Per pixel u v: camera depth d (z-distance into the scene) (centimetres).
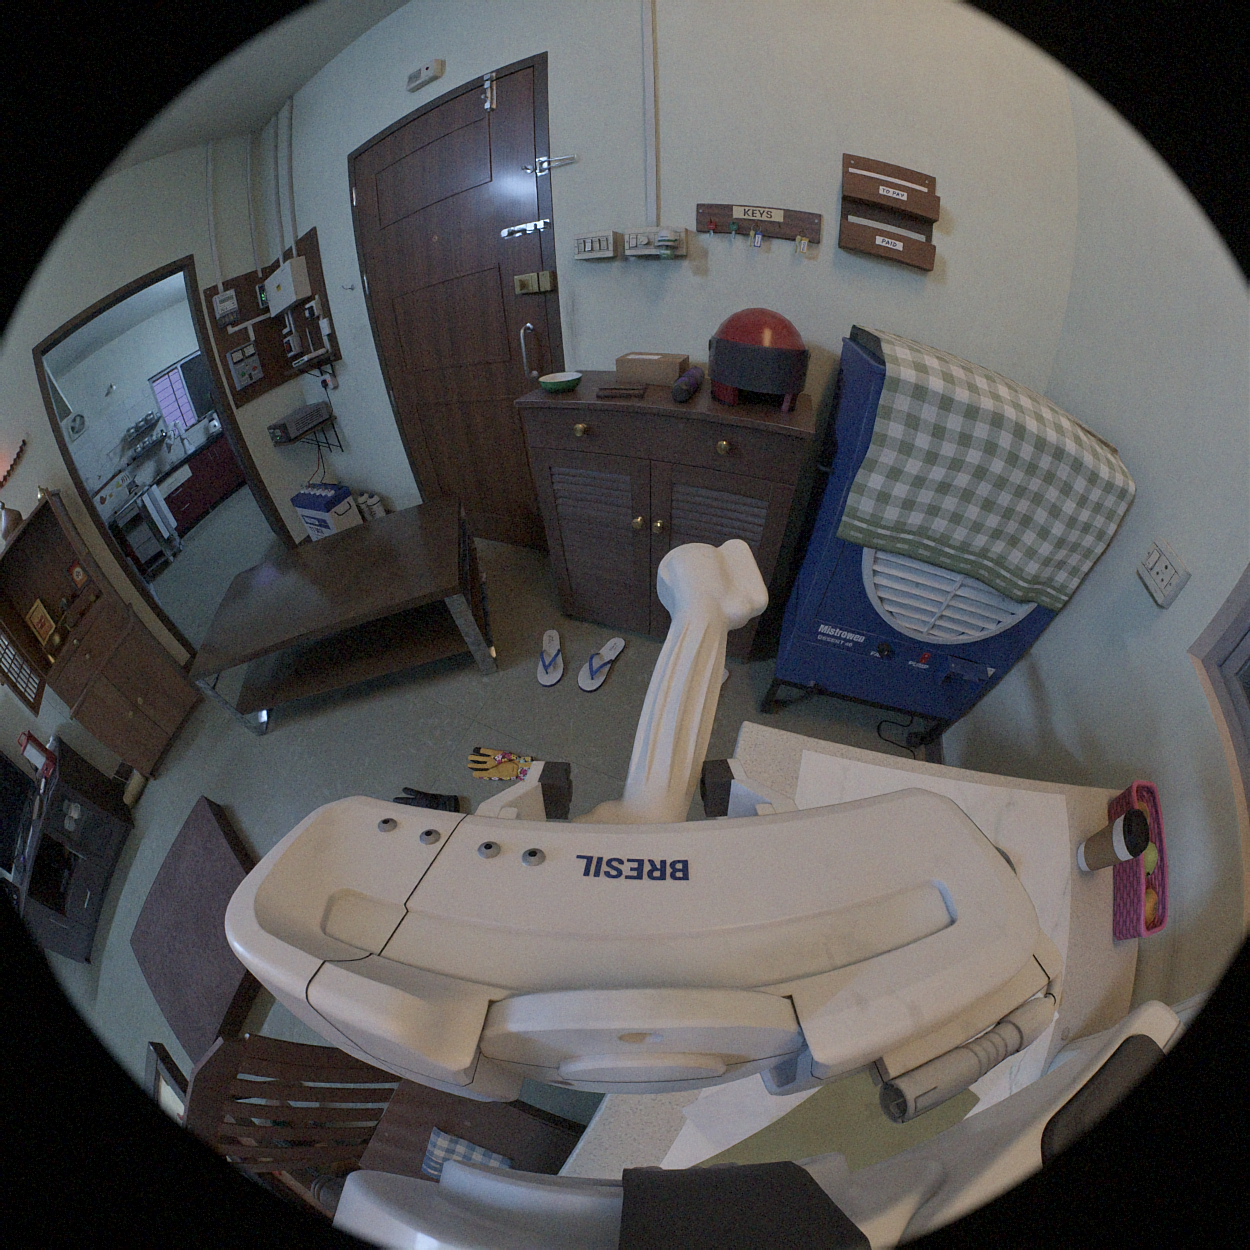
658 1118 13.3
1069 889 19.6
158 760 85.6
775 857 8.0
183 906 43.6
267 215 68.9
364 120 40.3
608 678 135.9
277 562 120.3
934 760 100.2
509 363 120.6
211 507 288.0
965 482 50.4
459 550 120.3
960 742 90.0
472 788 106.7
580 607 145.5
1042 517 46.0
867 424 53.1
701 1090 15.5
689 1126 12.4
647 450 91.7
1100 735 37.0
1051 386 56.7
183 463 229.0
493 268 94.2
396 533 126.8
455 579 107.2
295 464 173.7
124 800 59.7
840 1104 11.6
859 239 57.0
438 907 6.2
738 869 7.8
